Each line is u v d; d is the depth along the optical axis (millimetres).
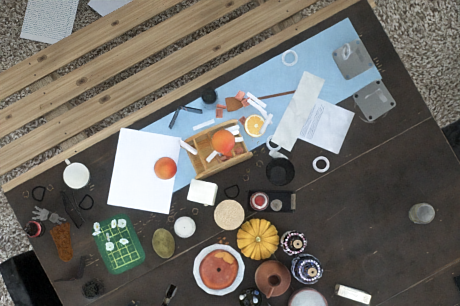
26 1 4109
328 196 3141
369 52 3174
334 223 3135
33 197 3138
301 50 3173
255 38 4097
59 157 3442
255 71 3168
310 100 3160
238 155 3132
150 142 3140
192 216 3137
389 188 3143
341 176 3146
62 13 4096
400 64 3171
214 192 2952
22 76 3462
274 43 3469
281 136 3147
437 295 3119
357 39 3171
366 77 3167
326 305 3018
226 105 3150
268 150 3152
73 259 3128
